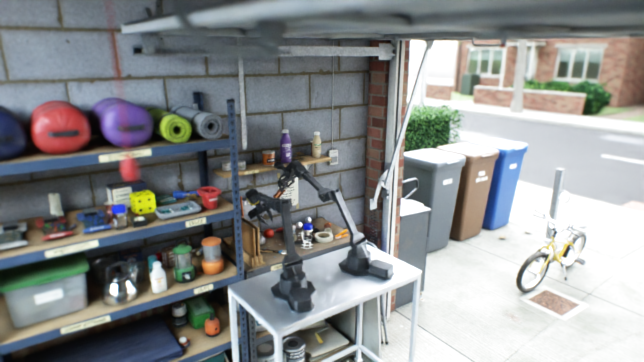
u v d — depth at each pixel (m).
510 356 3.082
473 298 3.804
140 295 2.123
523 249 4.750
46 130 1.699
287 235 2.068
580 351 3.136
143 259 2.478
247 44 2.513
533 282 3.929
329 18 1.145
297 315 1.939
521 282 3.773
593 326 3.422
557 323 3.458
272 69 2.640
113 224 2.024
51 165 1.712
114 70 2.160
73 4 2.000
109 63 2.140
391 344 3.204
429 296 3.832
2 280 1.833
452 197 4.568
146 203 2.152
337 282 2.216
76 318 1.941
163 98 2.324
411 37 1.974
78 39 2.044
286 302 2.038
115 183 2.226
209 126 2.098
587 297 3.826
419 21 1.285
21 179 2.053
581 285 4.022
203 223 2.138
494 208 5.122
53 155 1.752
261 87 2.628
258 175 2.765
